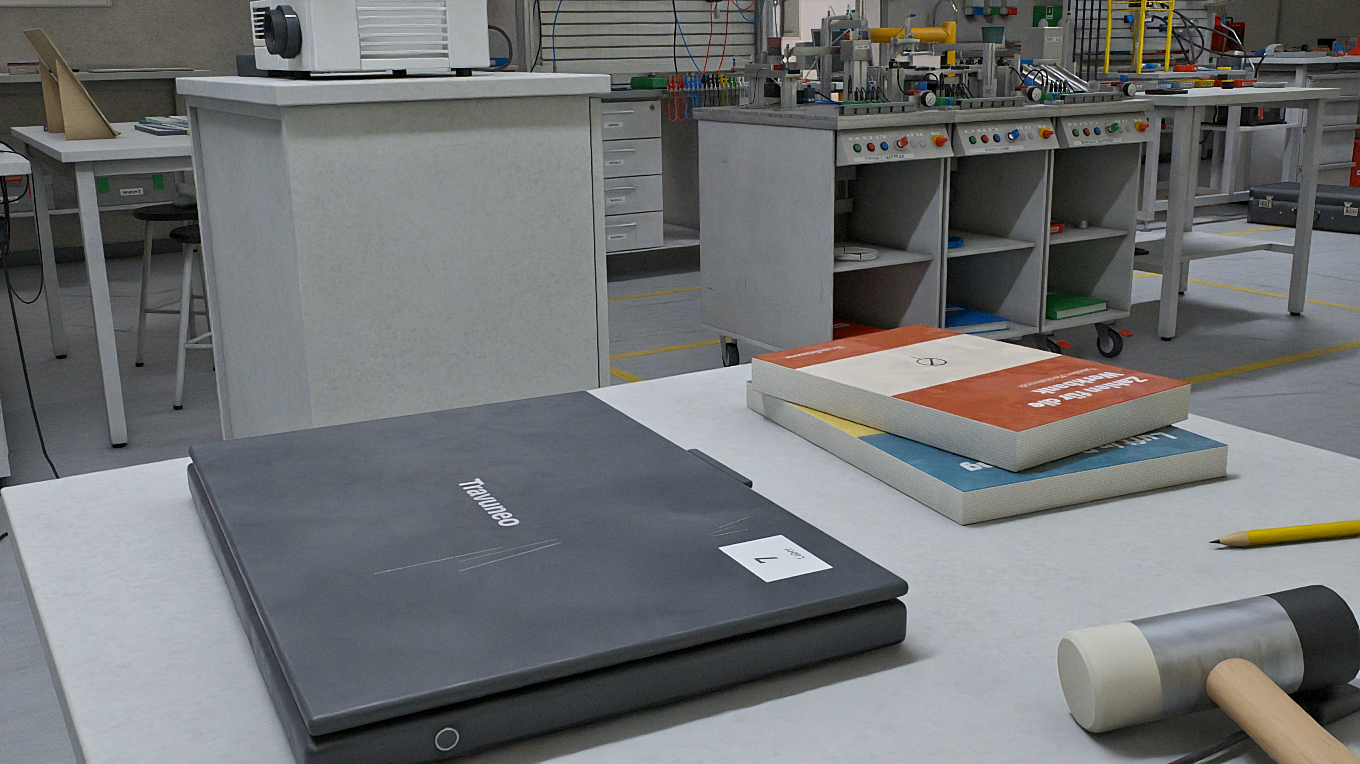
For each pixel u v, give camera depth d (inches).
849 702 18.45
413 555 21.02
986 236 157.09
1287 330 176.02
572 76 68.33
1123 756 16.95
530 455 26.04
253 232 72.11
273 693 18.10
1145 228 266.41
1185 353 164.29
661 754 17.18
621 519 22.46
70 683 19.38
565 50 221.78
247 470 25.40
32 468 126.38
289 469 25.42
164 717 18.35
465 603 19.18
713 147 151.43
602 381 73.62
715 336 178.10
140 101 251.89
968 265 162.06
